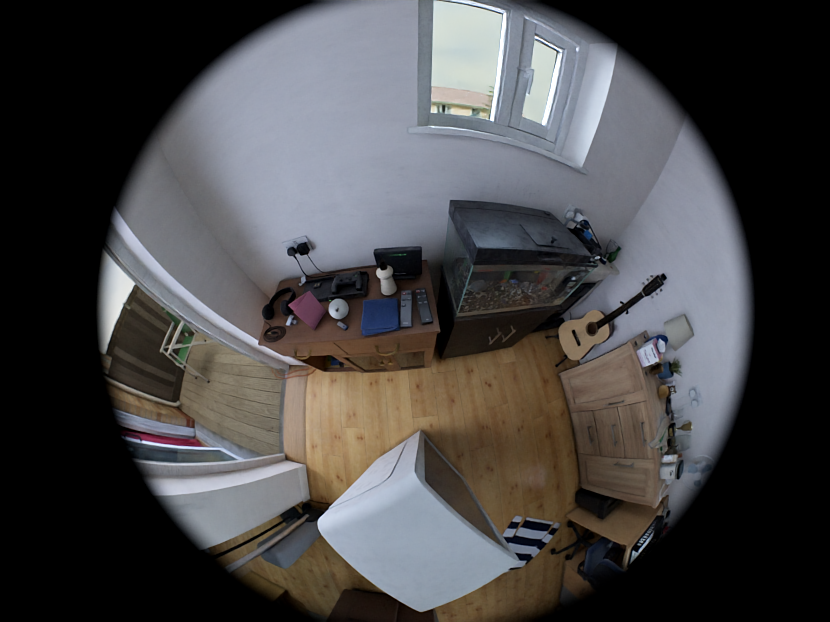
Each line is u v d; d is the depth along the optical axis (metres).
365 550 0.150
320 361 1.119
